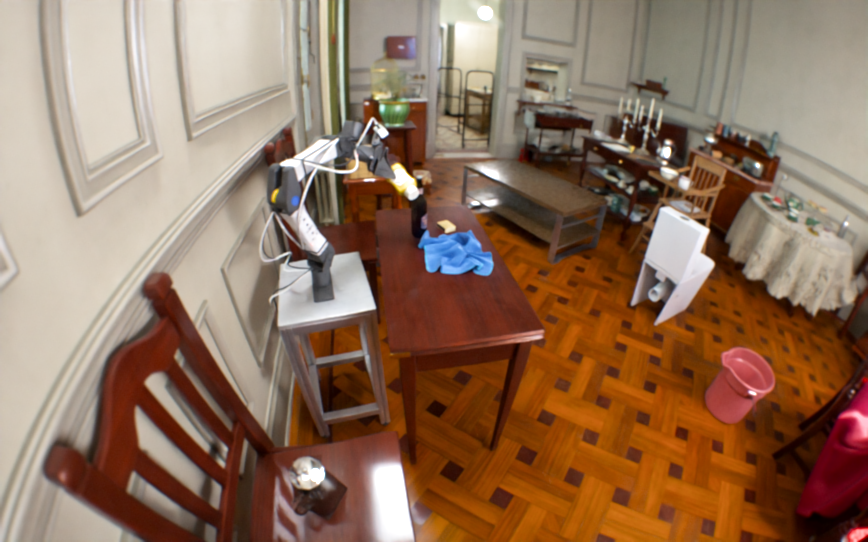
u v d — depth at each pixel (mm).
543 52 4336
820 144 2044
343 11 2753
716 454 1222
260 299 1340
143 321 539
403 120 2465
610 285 2417
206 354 655
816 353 1686
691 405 1493
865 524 556
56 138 284
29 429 201
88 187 374
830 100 1783
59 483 191
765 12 2160
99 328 386
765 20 2208
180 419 611
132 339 493
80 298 359
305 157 900
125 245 495
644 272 2106
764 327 1985
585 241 2975
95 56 334
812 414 1145
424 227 1327
